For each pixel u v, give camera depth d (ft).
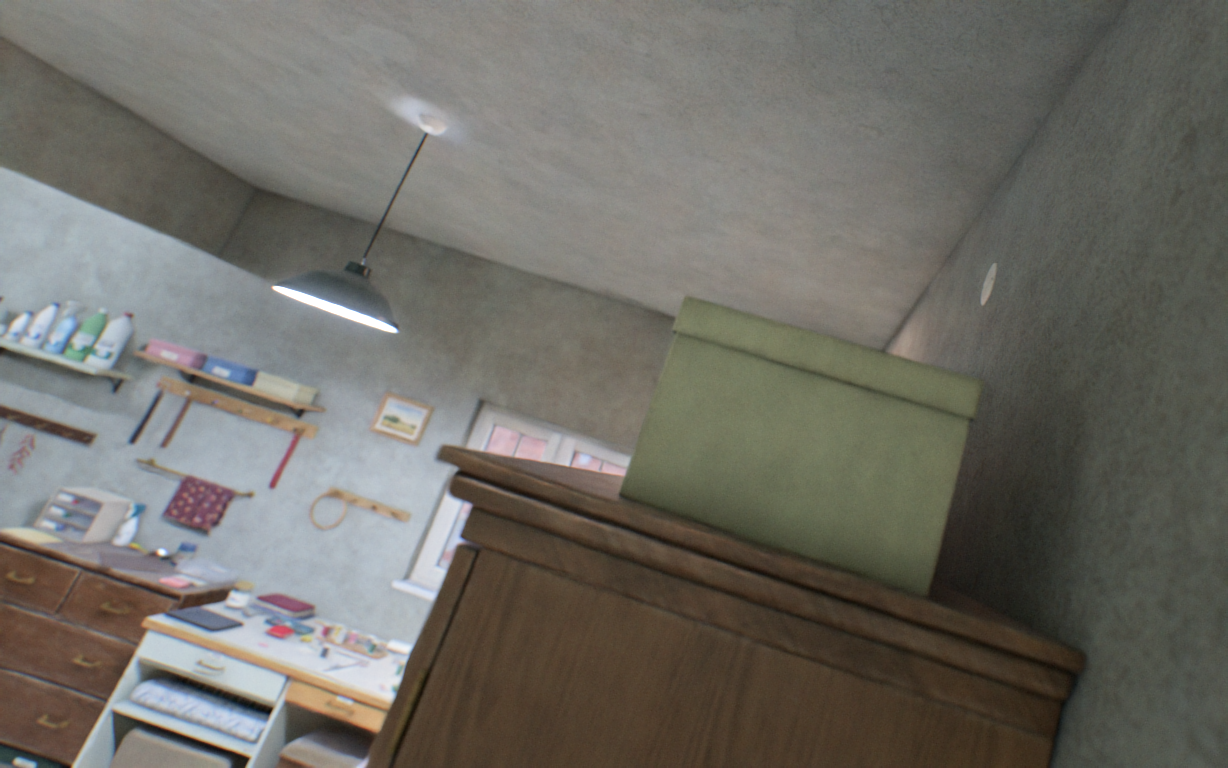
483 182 8.933
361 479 12.251
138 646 10.381
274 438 12.428
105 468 12.257
